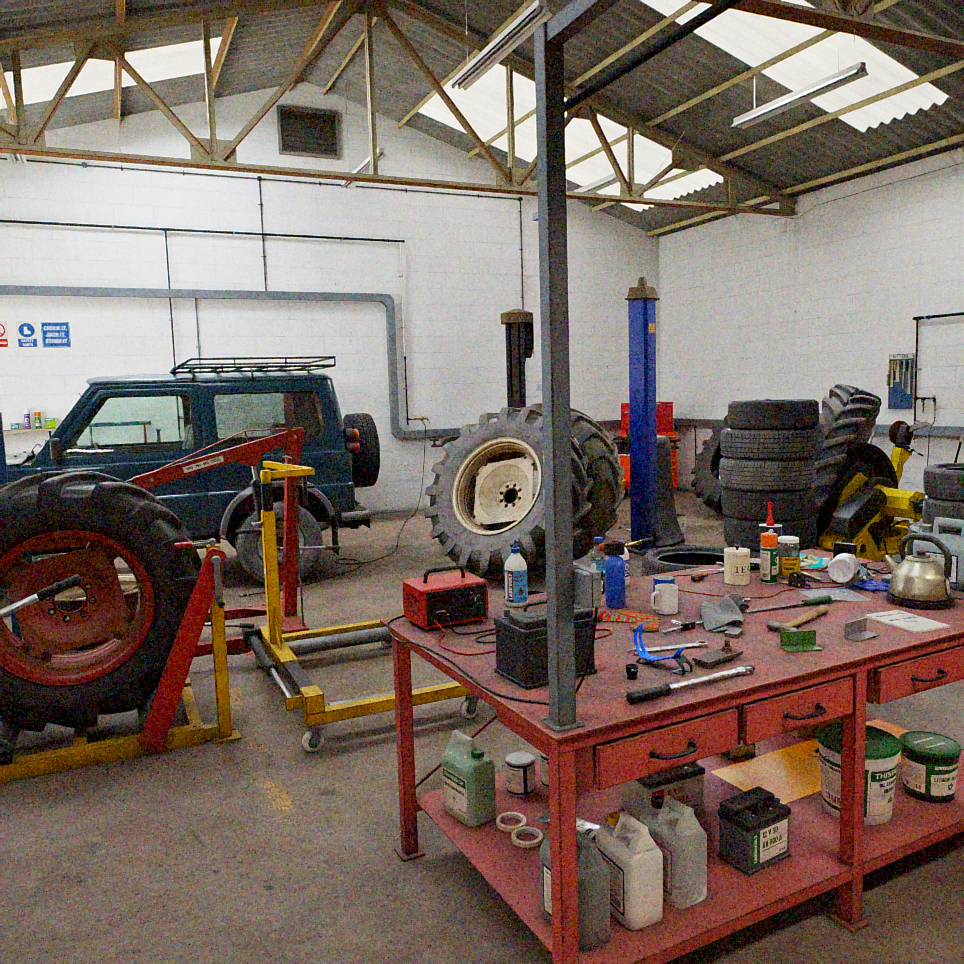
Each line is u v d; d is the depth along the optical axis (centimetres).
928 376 894.5
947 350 872.3
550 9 784.9
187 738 398.4
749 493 532.2
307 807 336.7
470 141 1121.7
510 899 239.9
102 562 405.7
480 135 1095.7
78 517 385.6
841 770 251.6
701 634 266.2
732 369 1172.8
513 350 1067.6
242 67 936.7
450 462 751.1
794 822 277.0
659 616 288.3
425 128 1110.9
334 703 404.1
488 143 1093.2
